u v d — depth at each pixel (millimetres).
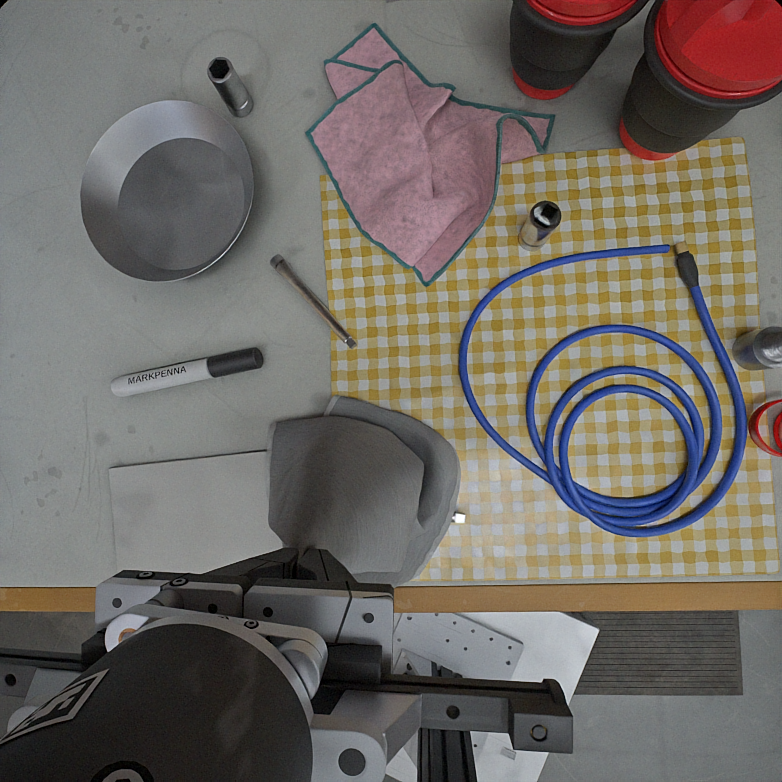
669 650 1134
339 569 160
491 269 324
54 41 368
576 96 323
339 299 334
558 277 319
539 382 318
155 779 55
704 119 255
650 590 306
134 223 339
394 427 319
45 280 360
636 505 302
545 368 312
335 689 102
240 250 344
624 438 310
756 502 300
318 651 95
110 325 353
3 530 355
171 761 58
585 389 314
